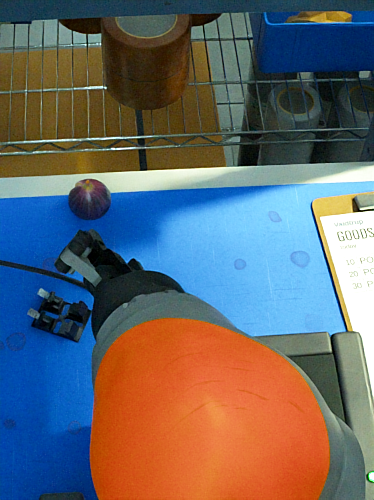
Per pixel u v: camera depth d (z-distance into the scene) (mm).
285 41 1514
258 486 426
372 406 851
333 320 1084
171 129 1794
